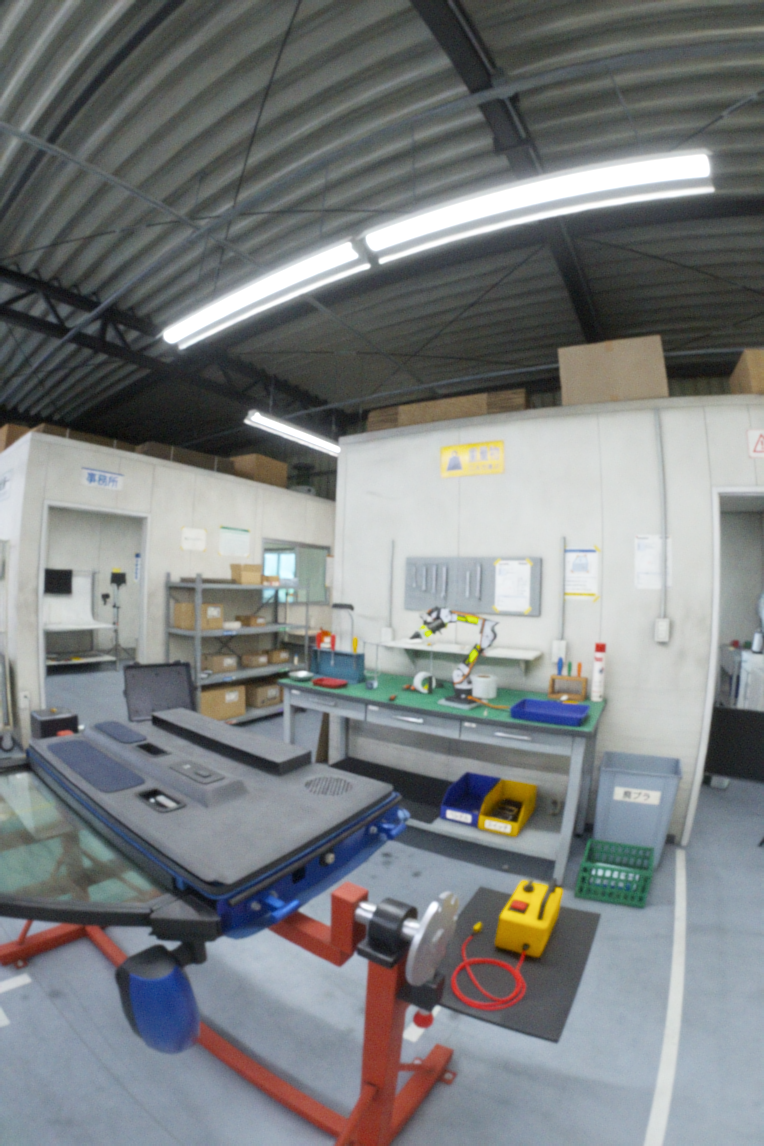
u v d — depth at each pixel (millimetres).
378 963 624
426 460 3154
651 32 1051
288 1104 780
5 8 812
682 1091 670
